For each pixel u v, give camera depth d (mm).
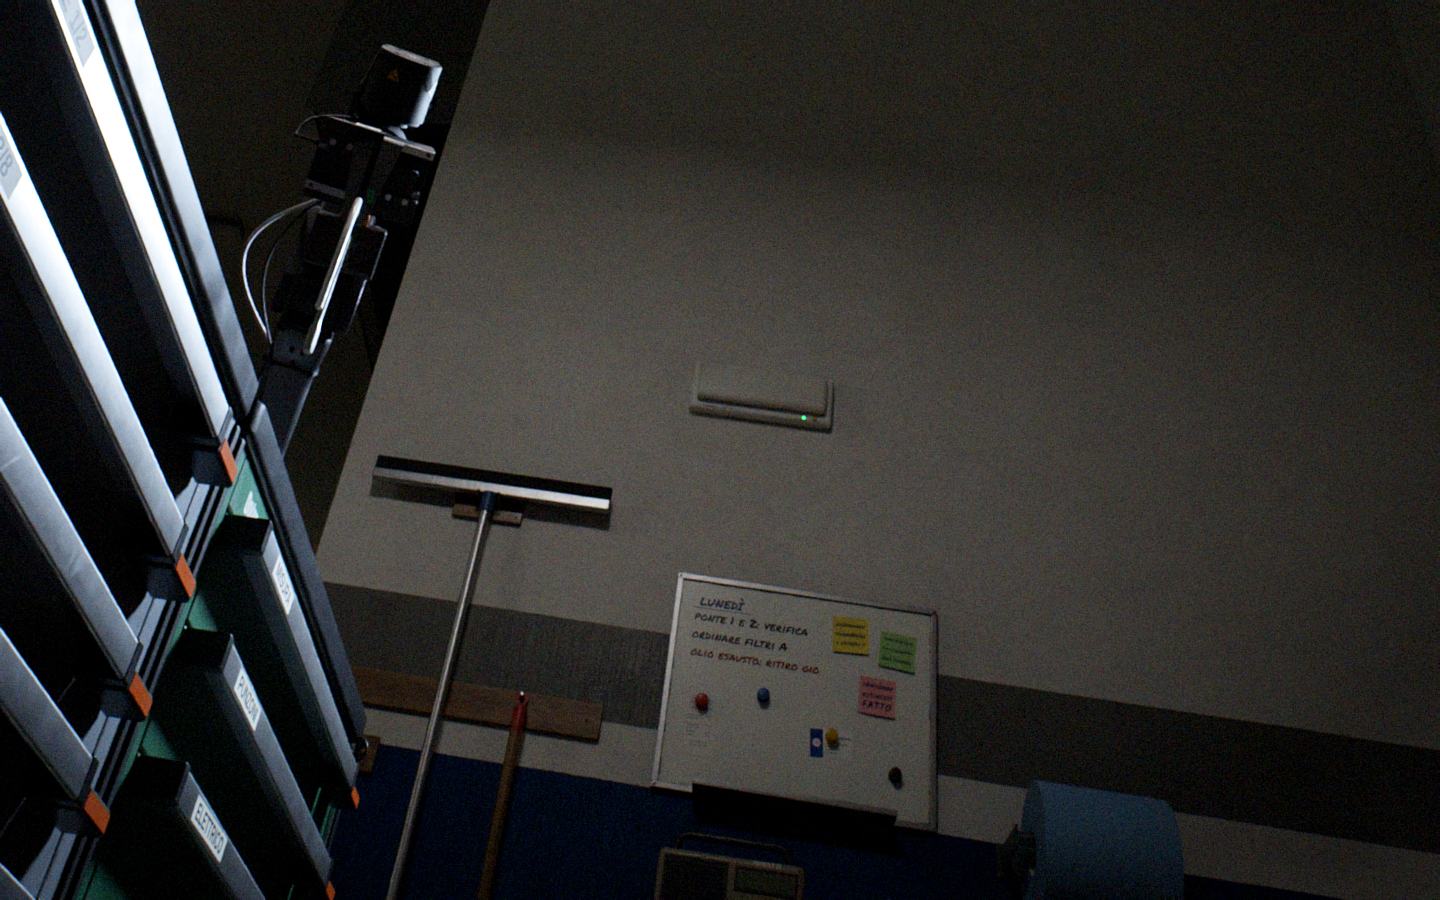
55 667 864
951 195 4036
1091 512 3380
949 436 3515
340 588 3241
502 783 2903
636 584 3253
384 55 1386
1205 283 3834
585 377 3623
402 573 3267
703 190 4042
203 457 1016
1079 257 3890
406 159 1319
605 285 3817
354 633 3171
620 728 3036
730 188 4048
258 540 1115
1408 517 3377
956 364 3656
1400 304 3792
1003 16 4535
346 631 3174
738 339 3703
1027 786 2962
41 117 776
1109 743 3022
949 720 3052
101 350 800
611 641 3163
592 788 2954
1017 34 4480
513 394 3588
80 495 872
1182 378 3632
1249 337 3718
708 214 3983
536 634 3173
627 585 3251
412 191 1310
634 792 2949
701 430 3522
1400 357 3680
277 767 1219
